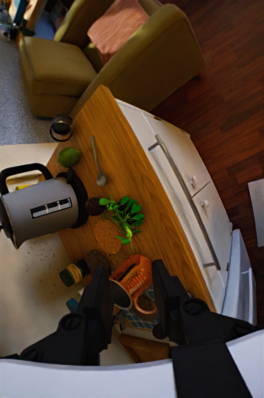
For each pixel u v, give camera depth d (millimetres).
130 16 484
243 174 864
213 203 719
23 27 610
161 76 638
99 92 318
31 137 679
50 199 361
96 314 62
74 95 702
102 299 71
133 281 301
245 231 939
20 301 432
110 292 96
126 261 353
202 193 623
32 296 469
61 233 597
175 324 57
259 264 917
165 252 335
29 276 491
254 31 520
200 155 995
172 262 331
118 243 404
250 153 804
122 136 318
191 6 634
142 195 330
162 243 333
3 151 537
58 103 670
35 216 330
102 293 73
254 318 590
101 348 58
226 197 967
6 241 474
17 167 357
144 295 405
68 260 629
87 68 683
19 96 680
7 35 659
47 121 784
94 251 472
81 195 415
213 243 512
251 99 697
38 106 622
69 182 417
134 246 383
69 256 613
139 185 328
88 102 345
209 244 361
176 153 562
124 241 304
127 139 314
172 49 481
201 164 856
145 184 319
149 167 314
